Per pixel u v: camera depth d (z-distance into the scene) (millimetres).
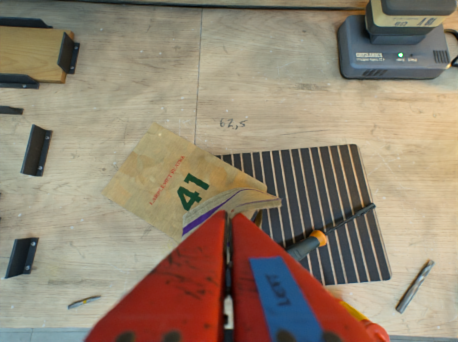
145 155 431
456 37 502
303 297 59
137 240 396
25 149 433
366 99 468
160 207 408
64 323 365
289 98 467
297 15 517
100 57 484
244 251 84
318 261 389
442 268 392
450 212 415
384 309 376
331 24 512
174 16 512
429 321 373
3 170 423
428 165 435
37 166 422
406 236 404
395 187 424
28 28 483
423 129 453
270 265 74
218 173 422
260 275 68
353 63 443
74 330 1130
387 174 430
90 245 393
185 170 425
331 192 418
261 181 421
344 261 389
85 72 475
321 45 498
